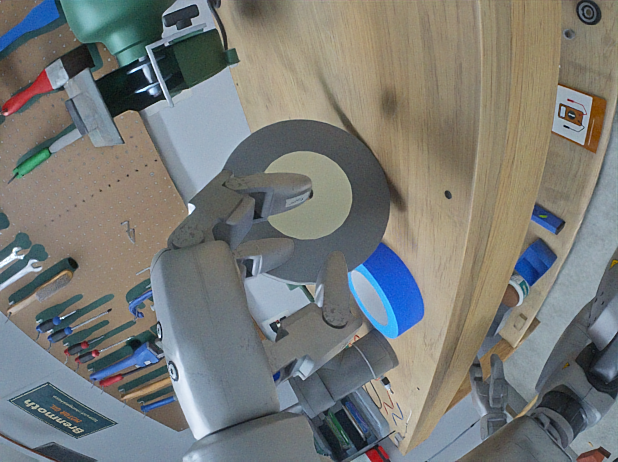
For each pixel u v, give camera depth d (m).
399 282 0.318
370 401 1.017
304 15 0.256
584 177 0.611
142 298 0.762
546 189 0.752
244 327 0.113
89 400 0.941
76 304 0.714
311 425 1.020
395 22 0.168
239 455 0.084
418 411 0.539
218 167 0.762
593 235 0.814
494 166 0.188
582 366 0.308
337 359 0.509
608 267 0.336
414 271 0.314
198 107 0.659
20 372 0.722
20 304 0.573
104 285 0.735
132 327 0.848
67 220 0.604
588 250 0.854
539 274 0.894
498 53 0.137
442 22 0.138
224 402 0.098
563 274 1.008
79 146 0.544
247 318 0.116
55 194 0.565
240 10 0.390
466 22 0.125
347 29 0.215
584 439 1.030
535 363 1.337
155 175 0.668
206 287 0.114
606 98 0.458
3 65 0.363
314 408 0.468
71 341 0.757
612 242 0.740
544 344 1.233
